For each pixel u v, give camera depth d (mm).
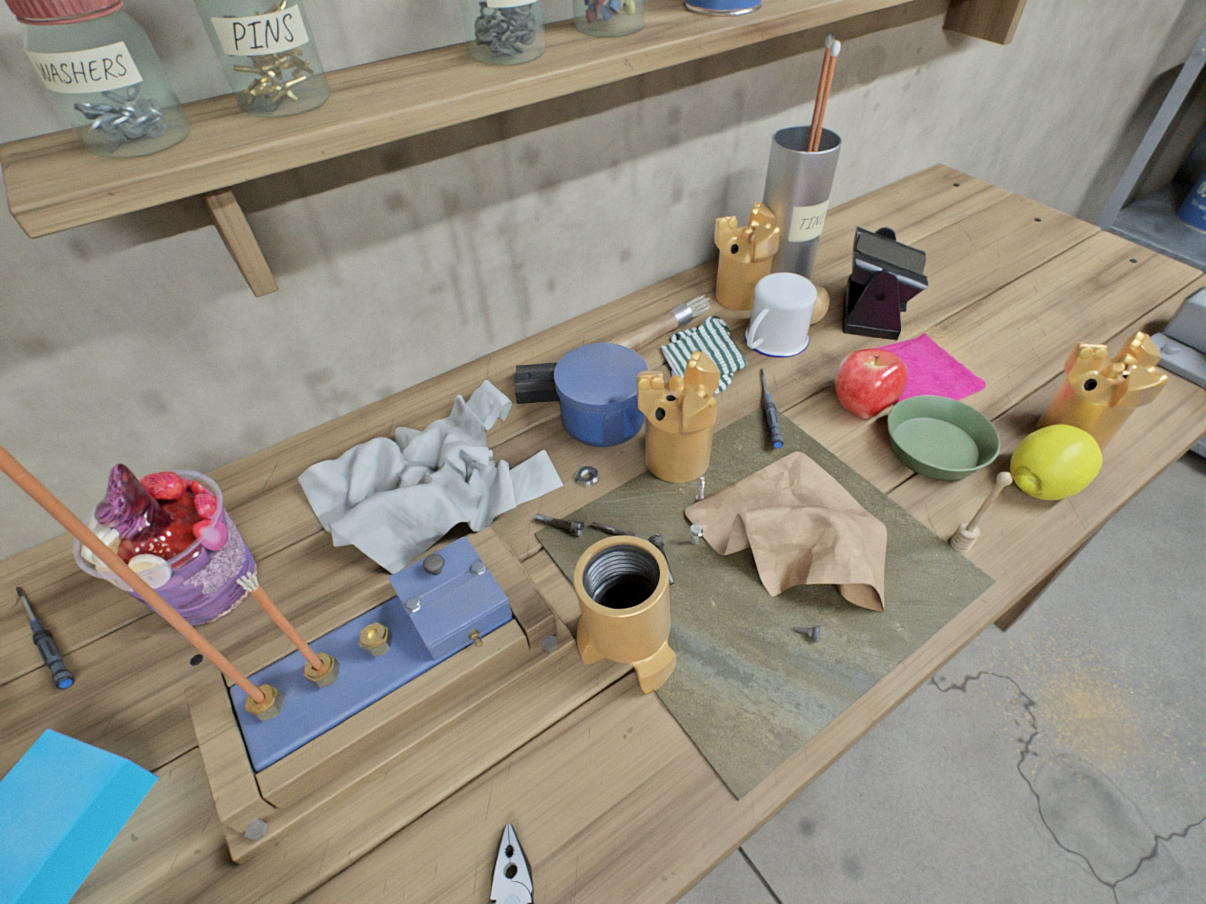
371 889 479
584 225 860
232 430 747
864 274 846
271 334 705
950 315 934
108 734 556
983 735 1381
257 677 534
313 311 717
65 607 639
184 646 609
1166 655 1492
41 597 646
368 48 596
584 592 498
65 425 641
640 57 614
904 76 1050
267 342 708
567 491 726
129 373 646
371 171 662
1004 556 661
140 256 592
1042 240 1060
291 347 727
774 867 1227
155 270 605
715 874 1221
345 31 578
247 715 513
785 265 947
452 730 554
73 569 668
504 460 758
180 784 529
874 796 1306
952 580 639
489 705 568
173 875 487
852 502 702
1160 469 737
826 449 757
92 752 501
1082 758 1347
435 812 512
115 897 478
